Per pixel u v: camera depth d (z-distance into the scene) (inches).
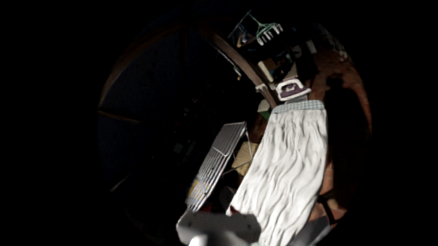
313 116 11.69
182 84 68.93
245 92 126.87
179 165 91.39
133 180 39.39
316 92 40.43
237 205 13.44
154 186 66.01
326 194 14.09
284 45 67.61
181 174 76.79
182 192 44.64
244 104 136.01
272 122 20.39
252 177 15.65
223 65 123.72
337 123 22.39
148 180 61.64
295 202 7.12
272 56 93.03
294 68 33.39
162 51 19.46
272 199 9.99
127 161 27.73
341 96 21.50
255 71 29.69
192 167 79.52
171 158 85.45
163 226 31.99
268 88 35.36
